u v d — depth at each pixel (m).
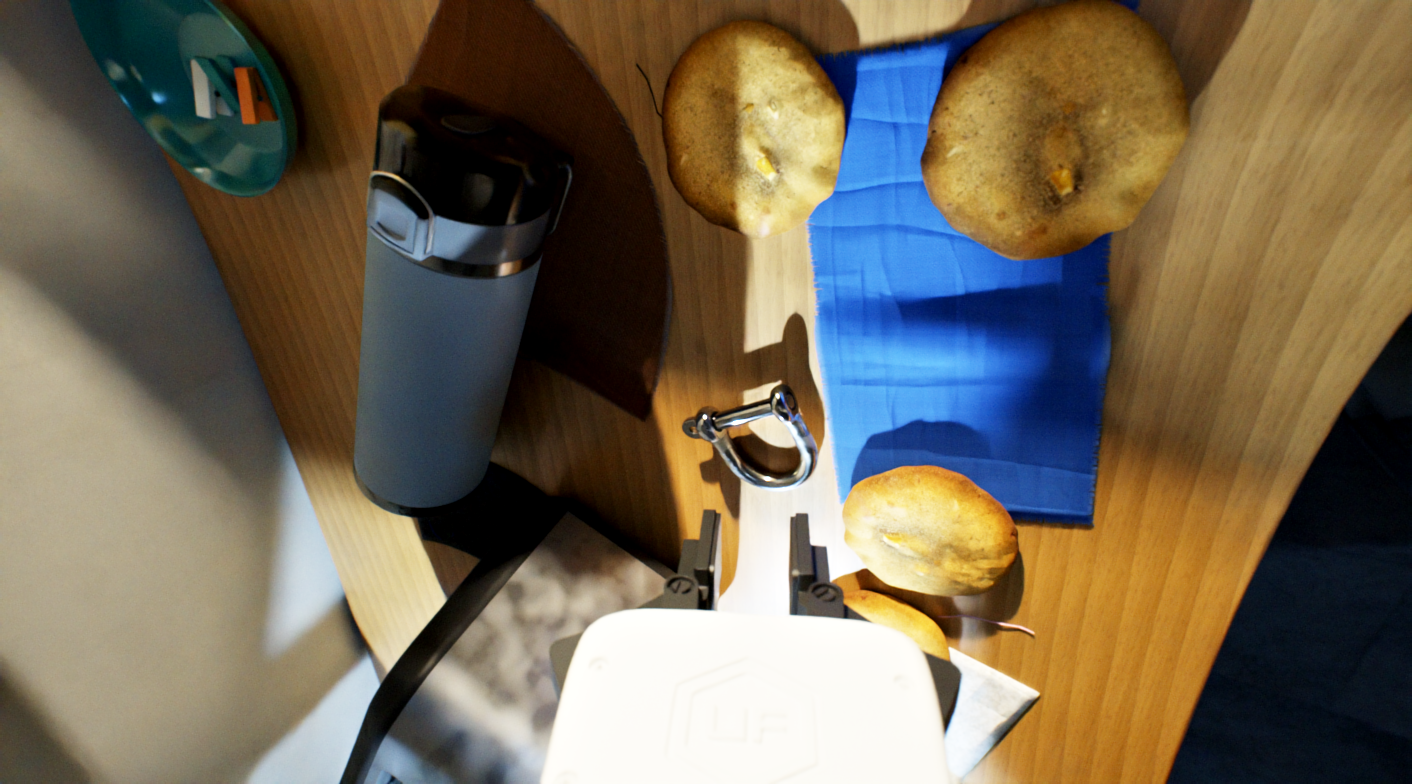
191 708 0.576
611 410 0.443
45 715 0.503
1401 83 0.252
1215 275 0.289
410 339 0.349
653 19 0.322
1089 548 0.366
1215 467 0.324
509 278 0.338
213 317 0.533
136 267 0.486
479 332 0.353
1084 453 0.342
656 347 0.406
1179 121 0.258
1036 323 0.314
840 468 0.398
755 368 0.389
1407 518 1.072
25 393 0.454
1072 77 0.261
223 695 0.596
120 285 0.481
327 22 0.387
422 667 0.368
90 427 0.480
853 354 0.356
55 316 0.458
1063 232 0.282
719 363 0.396
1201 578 0.351
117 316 0.482
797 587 0.255
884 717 0.183
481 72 0.365
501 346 0.372
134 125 0.478
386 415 0.389
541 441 0.480
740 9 0.307
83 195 0.461
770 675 0.194
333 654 0.691
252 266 0.505
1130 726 0.409
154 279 0.496
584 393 0.445
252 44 0.381
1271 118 0.262
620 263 0.388
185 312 0.515
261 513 0.595
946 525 0.371
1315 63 0.254
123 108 0.473
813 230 0.339
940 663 0.227
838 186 0.325
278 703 0.644
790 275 0.356
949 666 0.225
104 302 0.475
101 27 0.415
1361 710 1.233
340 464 0.580
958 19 0.279
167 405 0.515
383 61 0.386
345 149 0.424
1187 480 0.331
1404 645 1.161
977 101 0.276
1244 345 0.297
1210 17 0.255
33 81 0.444
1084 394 0.328
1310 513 1.106
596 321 0.413
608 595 0.435
